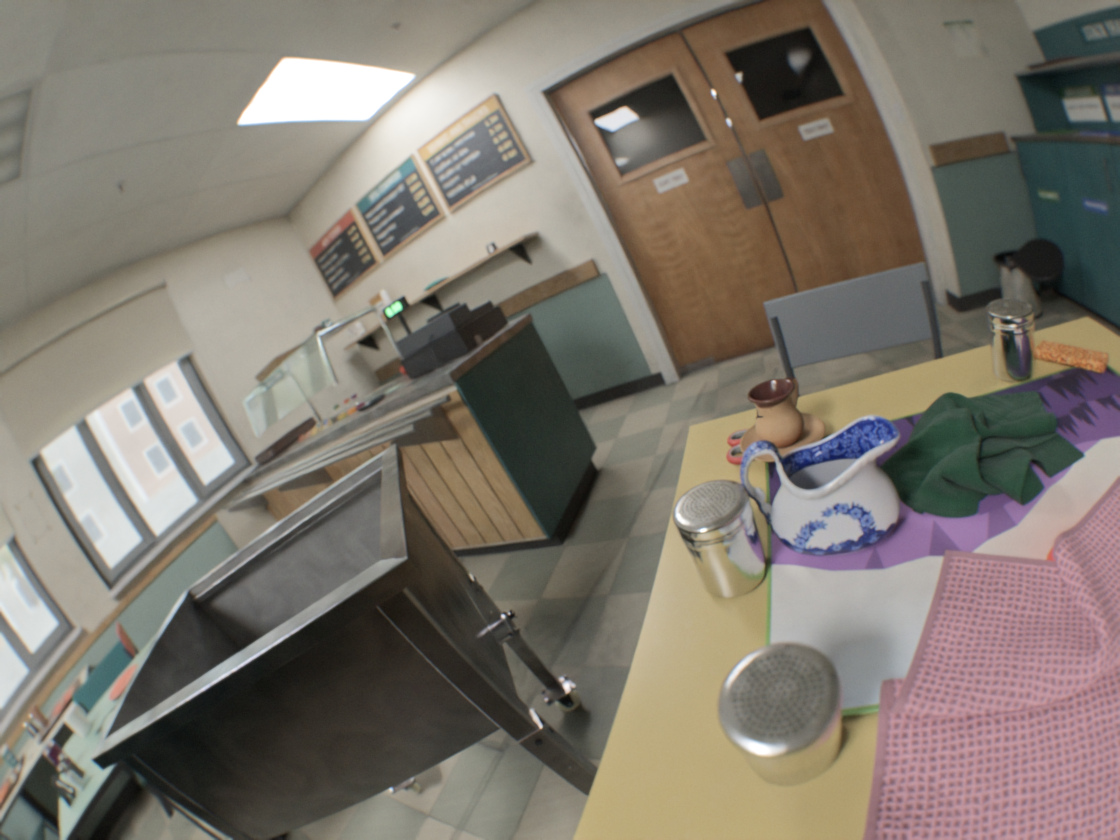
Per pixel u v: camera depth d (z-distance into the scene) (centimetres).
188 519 220.4
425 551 67.8
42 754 56.3
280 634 37.3
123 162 114.5
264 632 81.4
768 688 20.3
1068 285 126.3
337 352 360.4
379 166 281.6
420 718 47.4
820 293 86.8
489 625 77.0
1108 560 15.9
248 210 268.7
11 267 87.4
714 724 28.3
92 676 92.8
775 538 41.8
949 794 14.0
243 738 38.4
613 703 112.3
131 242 178.3
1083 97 67.5
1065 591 17.8
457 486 184.1
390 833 91.9
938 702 18.8
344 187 298.9
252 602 79.5
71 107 58.3
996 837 9.4
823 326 89.5
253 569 78.7
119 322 191.3
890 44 129.8
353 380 370.5
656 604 42.6
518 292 304.9
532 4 191.6
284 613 82.8
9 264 84.5
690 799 23.7
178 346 231.8
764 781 22.4
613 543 179.6
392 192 288.8
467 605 71.6
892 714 21.0
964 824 11.7
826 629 30.1
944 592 25.8
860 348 86.7
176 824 99.2
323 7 116.4
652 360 299.7
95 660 136.3
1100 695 10.4
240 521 255.3
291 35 122.8
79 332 163.7
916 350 185.7
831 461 36.7
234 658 36.6
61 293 147.4
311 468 168.9
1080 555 18.0
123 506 185.5
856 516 31.7
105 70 59.2
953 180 155.4
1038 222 134.3
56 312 147.4
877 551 33.4
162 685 48.9
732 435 60.2
